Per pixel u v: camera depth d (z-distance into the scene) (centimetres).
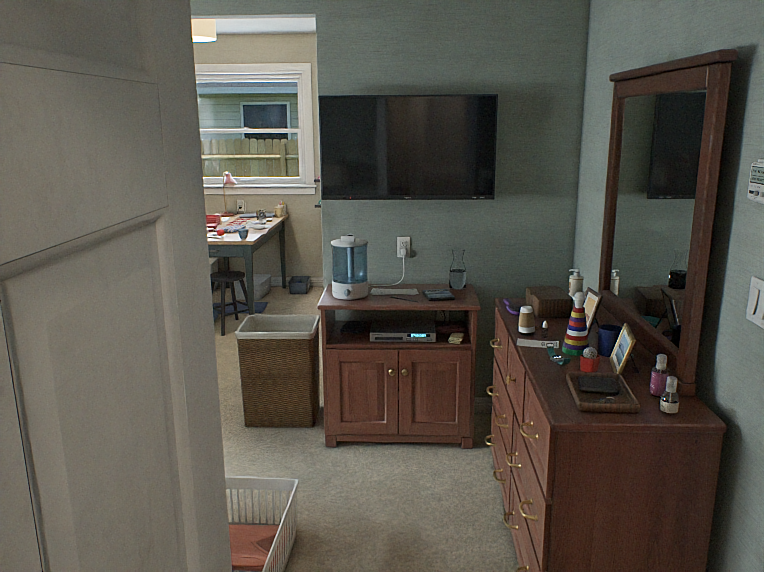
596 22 317.0
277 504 293.1
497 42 333.6
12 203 37.7
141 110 55.6
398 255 362.2
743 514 175.8
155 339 59.8
